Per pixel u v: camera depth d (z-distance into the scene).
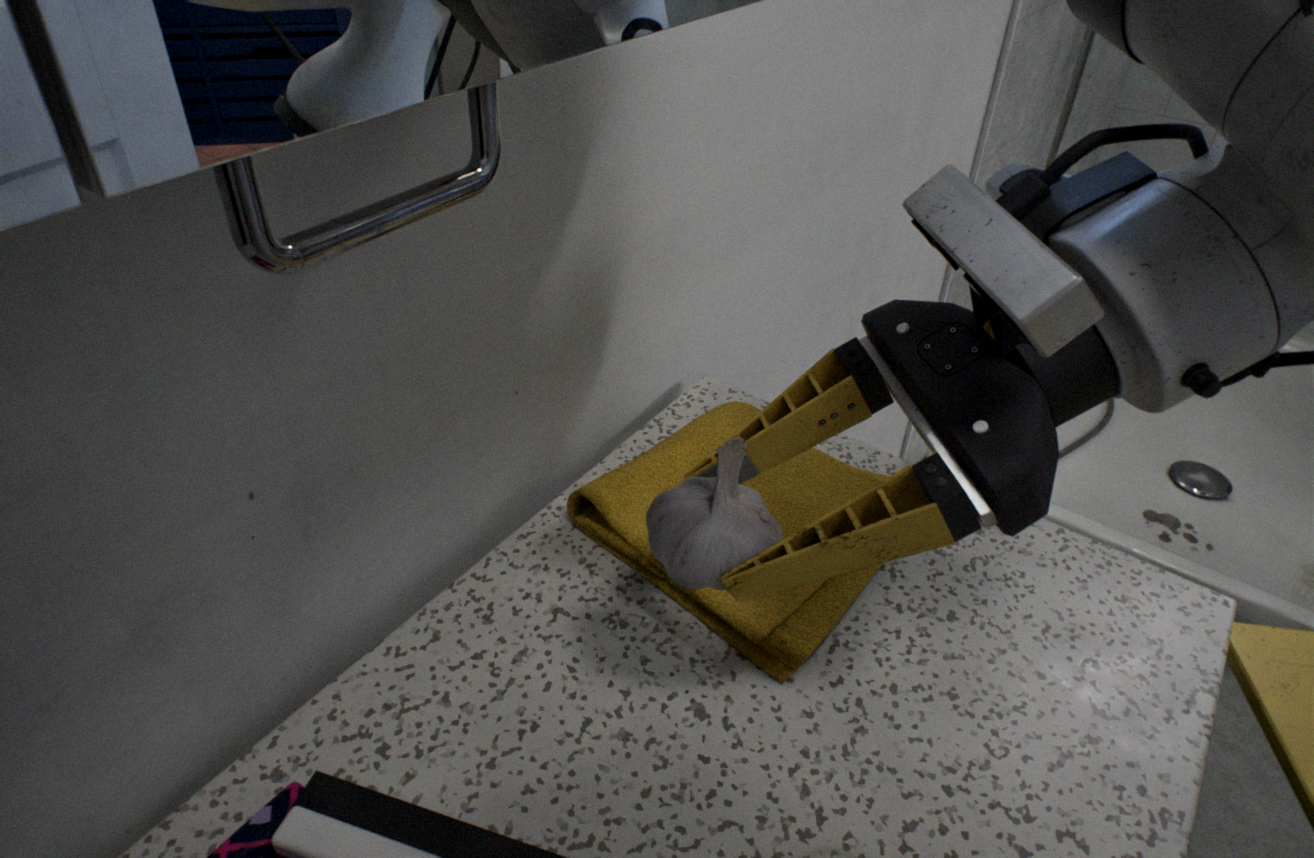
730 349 0.781
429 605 0.502
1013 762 0.431
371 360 0.428
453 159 0.425
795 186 0.771
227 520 0.391
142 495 0.352
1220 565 1.553
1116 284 0.324
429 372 0.466
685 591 0.503
